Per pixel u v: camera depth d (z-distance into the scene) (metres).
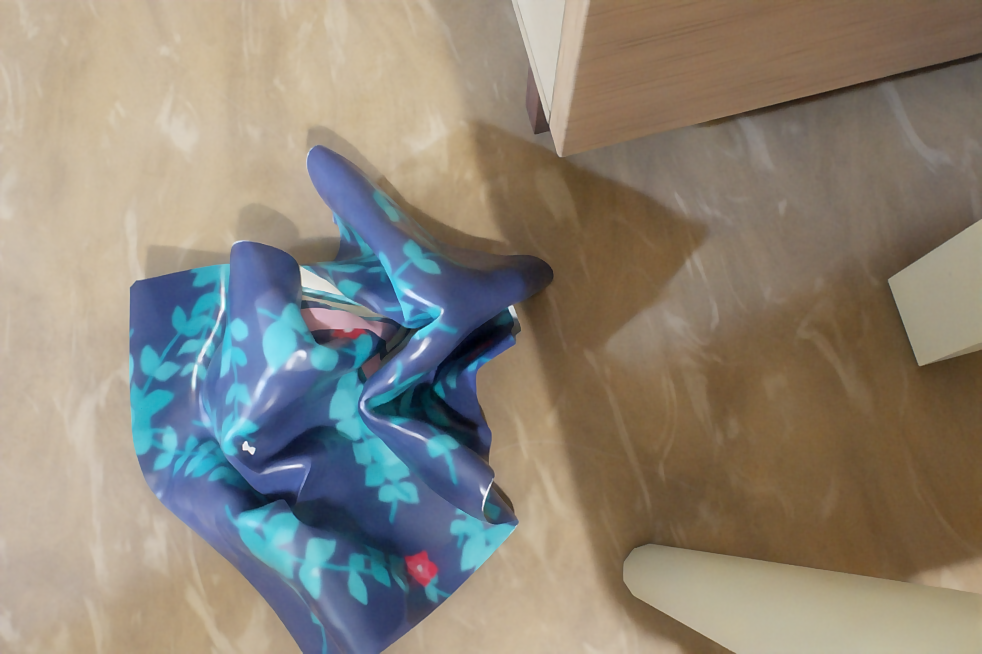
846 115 0.490
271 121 0.490
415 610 0.411
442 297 0.384
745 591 0.268
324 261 0.473
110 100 0.493
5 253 0.475
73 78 0.495
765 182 0.482
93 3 0.505
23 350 0.464
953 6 0.382
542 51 0.403
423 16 0.503
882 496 0.448
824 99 0.492
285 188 0.482
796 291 0.470
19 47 0.499
